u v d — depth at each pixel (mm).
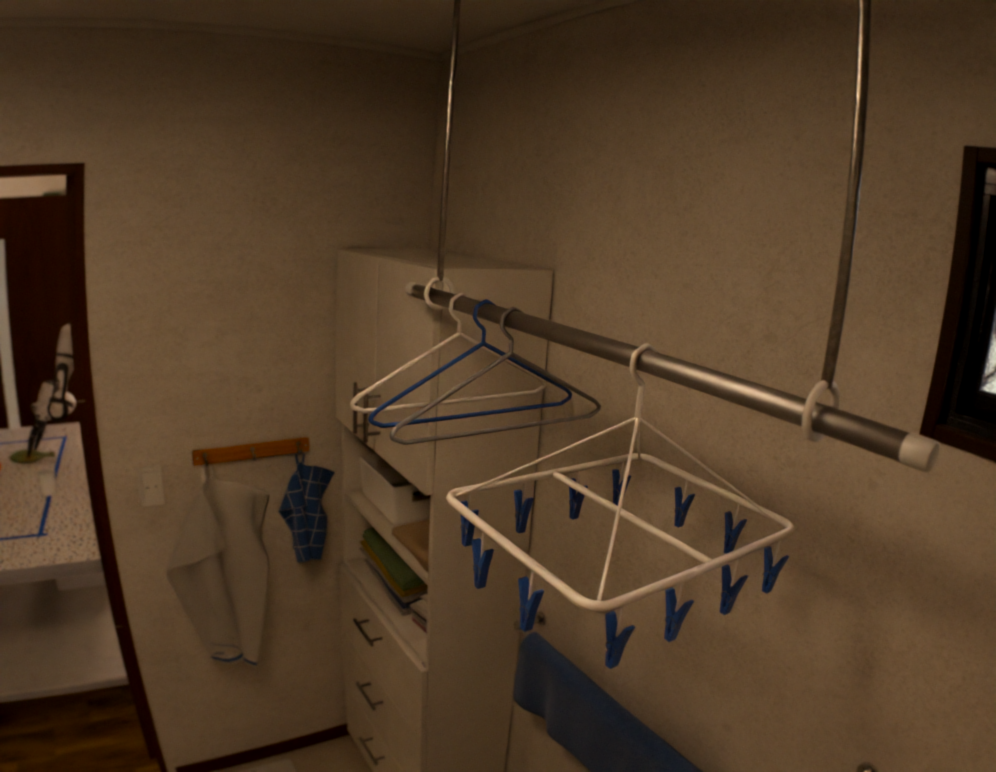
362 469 1960
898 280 817
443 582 1539
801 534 992
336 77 1679
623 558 1369
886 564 861
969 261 729
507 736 1837
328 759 2160
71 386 3748
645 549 1310
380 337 1584
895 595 848
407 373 1470
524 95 1508
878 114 802
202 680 1921
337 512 2045
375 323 1603
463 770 1777
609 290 1336
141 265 1541
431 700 1625
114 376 1572
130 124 1427
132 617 1745
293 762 2121
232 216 1638
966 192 706
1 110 1239
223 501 1764
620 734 1262
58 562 1911
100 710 2184
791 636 1013
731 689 1128
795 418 587
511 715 1828
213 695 1955
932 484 796
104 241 1472
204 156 1553
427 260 1513
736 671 1118
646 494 1297
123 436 1622
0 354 3453
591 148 1333
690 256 1144
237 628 1854
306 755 2164
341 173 1768
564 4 1285
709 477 1154
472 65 1688
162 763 1896
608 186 1304
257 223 1680
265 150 1636
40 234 3411
